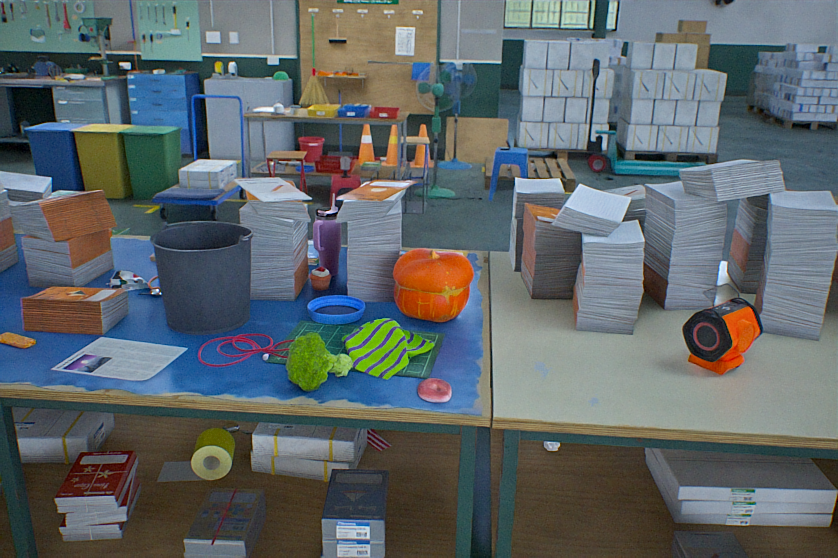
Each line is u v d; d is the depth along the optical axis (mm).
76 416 2678
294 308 2414
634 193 2766
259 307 2416
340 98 8653
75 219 2525
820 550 2235
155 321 2292
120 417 2881
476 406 1834
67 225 2498
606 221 2229
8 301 2423
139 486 2430
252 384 1919
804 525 2335
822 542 2269
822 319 2224
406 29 8443
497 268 2833
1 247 2686
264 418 1883
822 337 2275
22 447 2553
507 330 2279
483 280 2706
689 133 8970
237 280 2199
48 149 6775
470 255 2979
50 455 2568
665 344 2204
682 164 8600
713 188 2278
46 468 2554
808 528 2331
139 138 6662
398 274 2284
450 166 8511
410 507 2391
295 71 8807
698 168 2393
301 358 1840
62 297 2230
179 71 8666
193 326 2191
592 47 9052
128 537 2230
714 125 8939
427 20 8392
